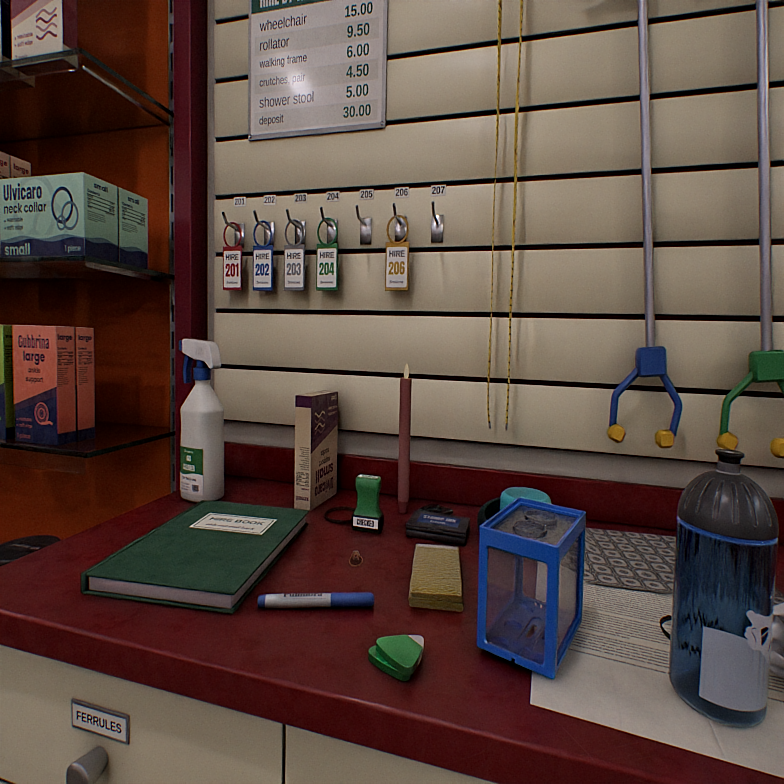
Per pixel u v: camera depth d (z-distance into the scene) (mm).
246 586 567
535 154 844
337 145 945
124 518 789
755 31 746
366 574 626
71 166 1131
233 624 506
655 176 794
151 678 464
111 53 1083
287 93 964
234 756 465
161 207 1066
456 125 879
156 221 1072
